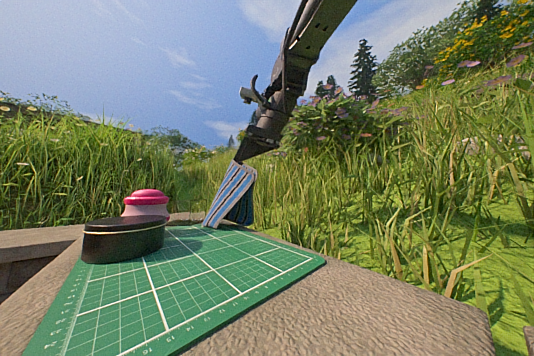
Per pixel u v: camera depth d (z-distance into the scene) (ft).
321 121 2.376
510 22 8.000
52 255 1.326
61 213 2.230
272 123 1.027
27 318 0.330
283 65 0.805
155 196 0.910
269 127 1.034
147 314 0.335
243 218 1.248
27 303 0.374
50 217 2.065
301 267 0.551
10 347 0.270
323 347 0.277
